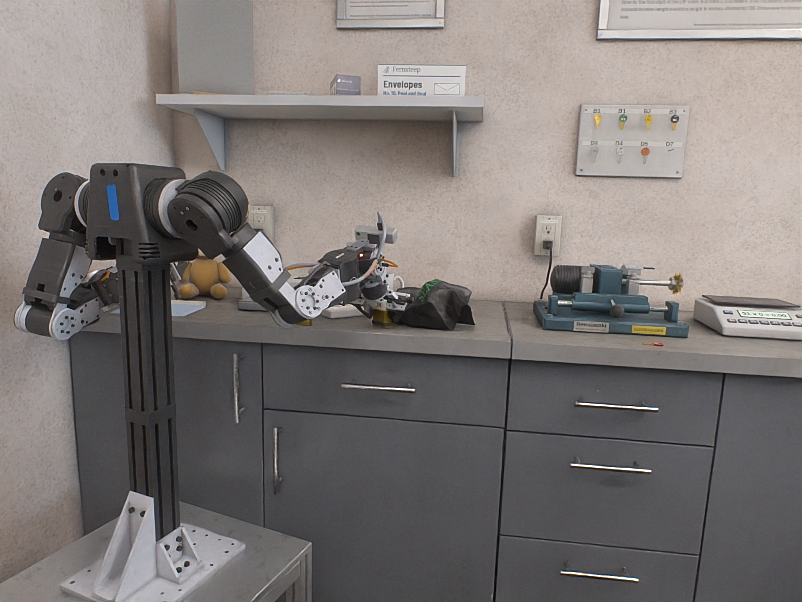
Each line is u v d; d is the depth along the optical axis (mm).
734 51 1520
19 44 1166
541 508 1262
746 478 1190
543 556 1281
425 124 1659
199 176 880
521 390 1224
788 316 1314
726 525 1213
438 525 1303
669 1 1516
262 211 1730
